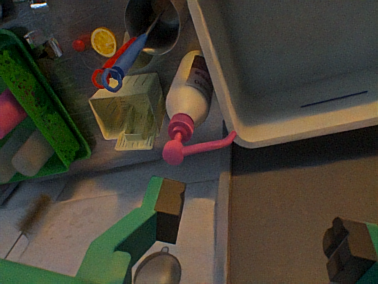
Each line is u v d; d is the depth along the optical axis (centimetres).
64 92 65.8
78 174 87.1
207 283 46.0
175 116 41.4
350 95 44.4
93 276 7.9
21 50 60.8
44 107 64.5
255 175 50.8
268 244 41.8
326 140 49.9
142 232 9.6
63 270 59.8
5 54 57.1
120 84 26.8
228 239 43.7
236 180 51.7
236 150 56.6
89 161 78.6
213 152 70.6
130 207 66.8
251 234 43.8
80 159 75.7
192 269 48.8
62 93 66.1
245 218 46.0
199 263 49.2
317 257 38.1
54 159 75.0
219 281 39.5
